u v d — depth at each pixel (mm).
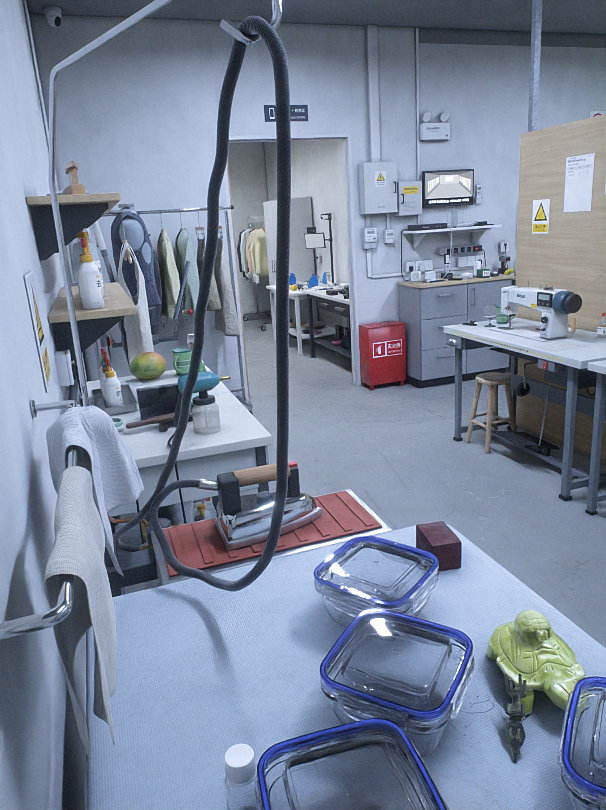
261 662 823
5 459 708
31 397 1028
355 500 1292
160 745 701
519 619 752
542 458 3548
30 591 732
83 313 1638
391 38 4868
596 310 3435
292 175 8195
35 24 4076
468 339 3777
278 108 605
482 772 641
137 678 809
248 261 8886
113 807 629
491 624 868
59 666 861
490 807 603
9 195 1187
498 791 619
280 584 998
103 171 4430
